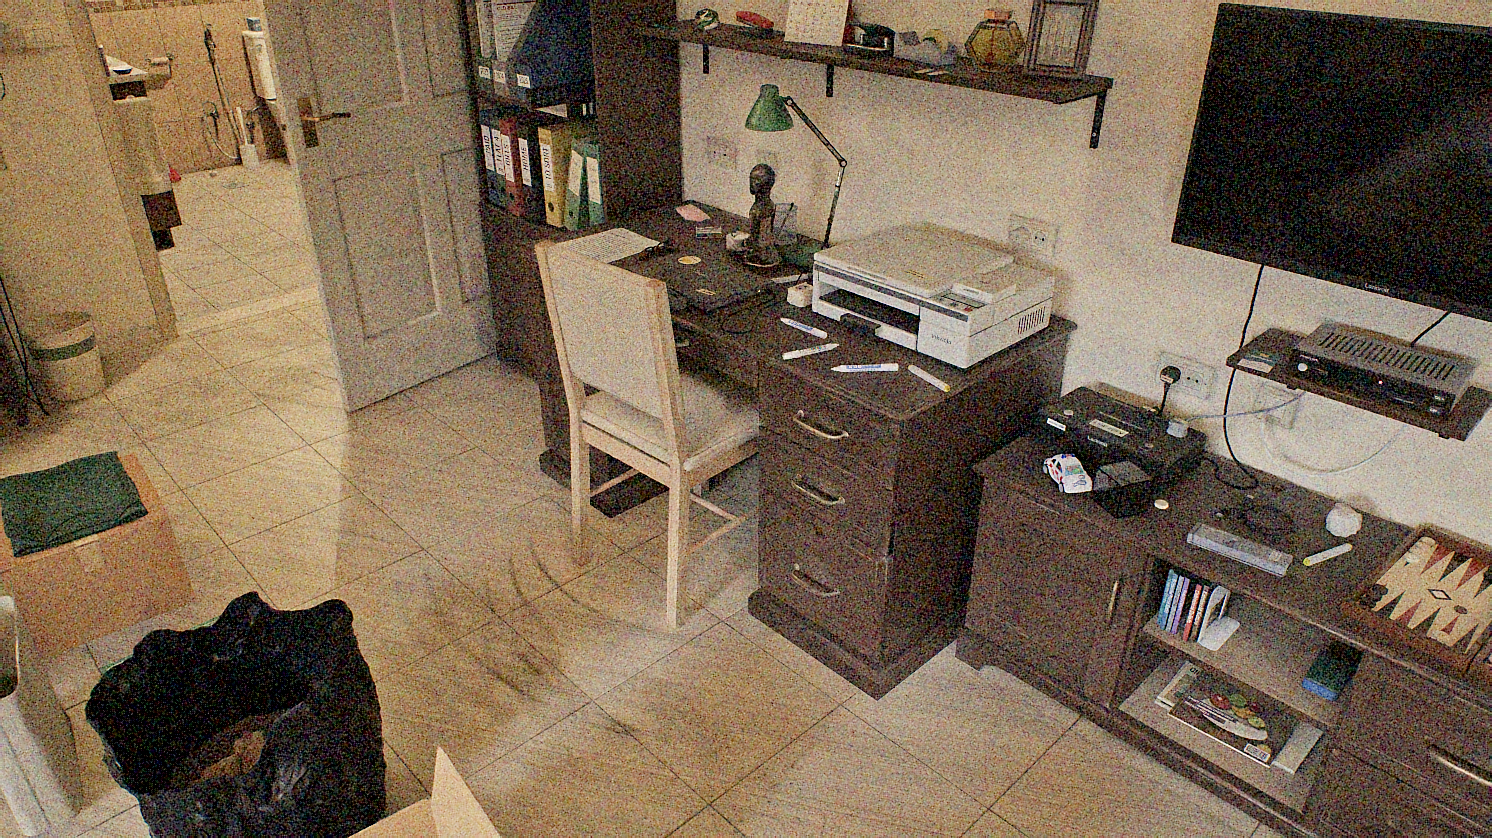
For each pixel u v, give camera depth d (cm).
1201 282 209.1
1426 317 180.3
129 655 221.8
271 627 199.6
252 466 317.7
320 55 302.8
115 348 392.5
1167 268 213.5
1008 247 241.1
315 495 302.8
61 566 233.1
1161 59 199.8
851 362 212.6
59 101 352.6
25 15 337.3
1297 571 180.7
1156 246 213.7
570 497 302.2
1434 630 164.4
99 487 252.1
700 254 266.2
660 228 293.7
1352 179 162.7
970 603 231.5
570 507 297.4
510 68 322.7
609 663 238.3
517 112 344.5
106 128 364.5
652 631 248.4
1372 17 153.3
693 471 234.8
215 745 206.0
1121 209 216.7
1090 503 200.6
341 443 330.8
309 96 303.3
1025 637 222.3
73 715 222.3
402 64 324.9
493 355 391.9
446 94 341.9
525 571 269.9
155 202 495.0
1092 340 232.7
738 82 289.6
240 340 404.7
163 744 197.8
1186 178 182.7
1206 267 207.2
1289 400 202.8
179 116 621.3
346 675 182.0
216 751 204.1
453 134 348.0
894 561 213.5
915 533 215.7
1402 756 167.6
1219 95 173.6
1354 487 199.8
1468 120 148.5
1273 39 164.4
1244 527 193.2
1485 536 185.0
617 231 290.5
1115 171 214.9
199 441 331.8
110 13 577.4
